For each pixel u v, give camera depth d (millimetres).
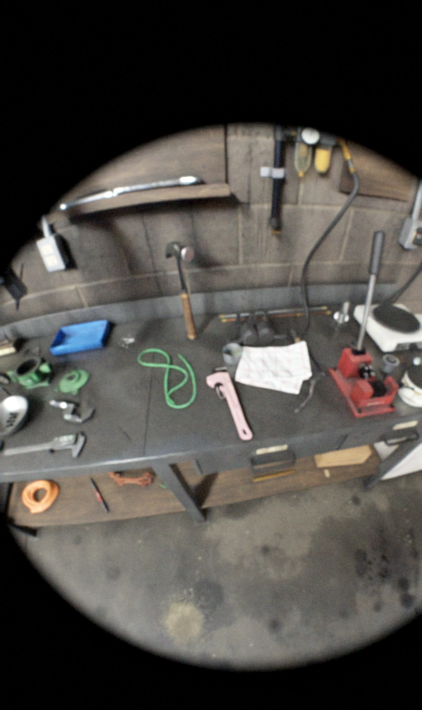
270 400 692
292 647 917
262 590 1084
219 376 722
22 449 566
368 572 1125
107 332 877
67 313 843
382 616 982
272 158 622
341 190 703
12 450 562
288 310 991
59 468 545
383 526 1271
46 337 885
